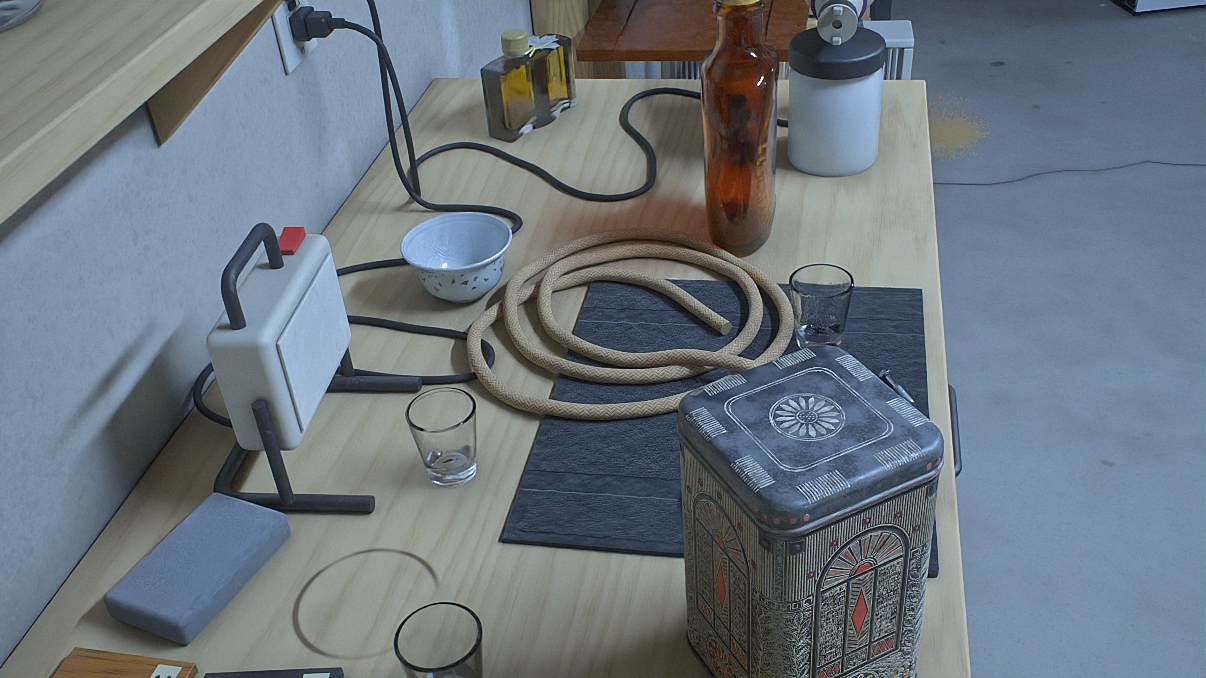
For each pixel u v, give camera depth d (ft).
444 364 3.245
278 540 2.687
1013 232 9.154
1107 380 7.617
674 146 4.219
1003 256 8.889
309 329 2.746
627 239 3.700
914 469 1.908
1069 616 6.101
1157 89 10.973
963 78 11.504
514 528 2.684
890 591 2.058
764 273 3.401
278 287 2.693
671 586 2.525
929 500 1.975
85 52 1.666
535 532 2.668
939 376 3.039
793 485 1.861
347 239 3.849
